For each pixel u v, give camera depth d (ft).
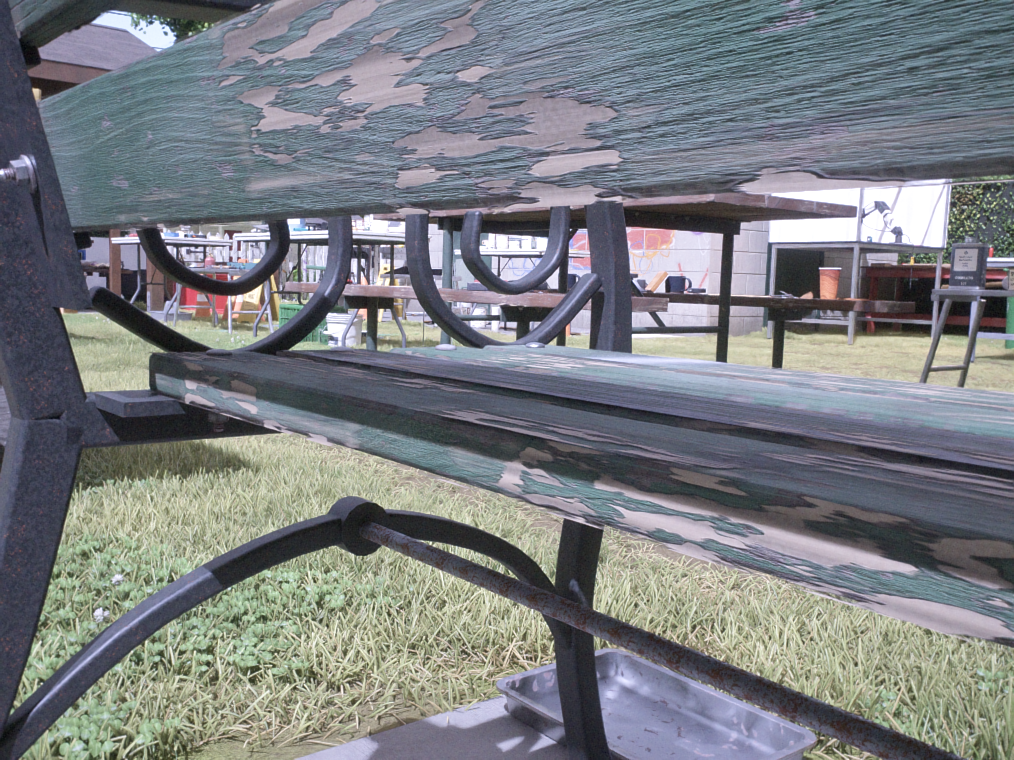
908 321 31.769
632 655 3.913
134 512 5.820
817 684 3.821
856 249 28.127
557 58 0.684
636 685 3.845
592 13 0.649
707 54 0.589
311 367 1.681
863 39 0.514
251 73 1.022
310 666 3.920
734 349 23.446
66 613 4.129
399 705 3.723
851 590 0.734
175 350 1.942
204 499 6.201
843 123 0.535
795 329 32.828
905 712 3.515
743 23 0.565
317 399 1.359
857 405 1.375
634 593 4.778
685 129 0.617
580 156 0.692
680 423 1.199
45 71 30.763
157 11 1.901
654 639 1.556
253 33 0.995
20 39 1.583
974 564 0.662
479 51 0.744
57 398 1.798
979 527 0.679
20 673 1.809
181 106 1.179
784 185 0.573
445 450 1.129
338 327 20.331
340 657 4.008
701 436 1.046
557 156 0.710
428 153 0.827
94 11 1.423
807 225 29.281
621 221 2.647
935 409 1.353
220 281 1.988
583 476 0.953
